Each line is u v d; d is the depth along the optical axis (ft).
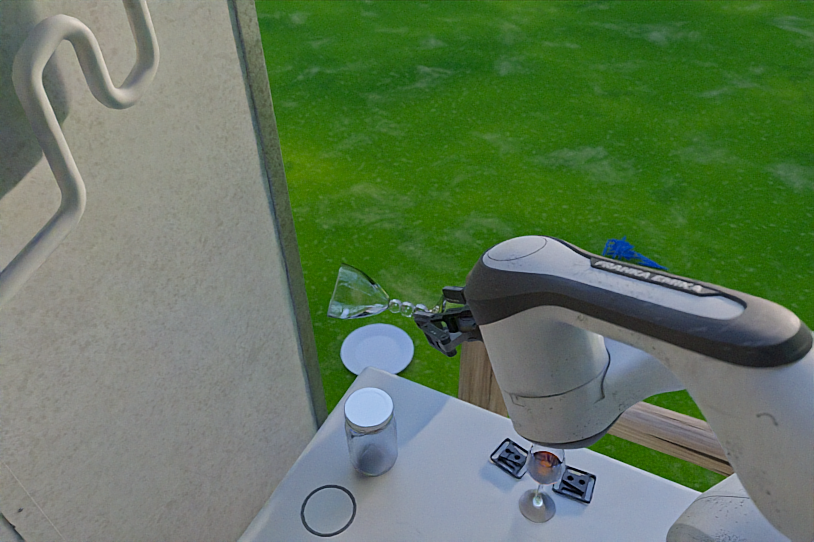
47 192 2.115
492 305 1.578
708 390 1.189
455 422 3.501
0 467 2.245
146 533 3.112
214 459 3.470
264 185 3.180
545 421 1.652
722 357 1.161
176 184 2.635
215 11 2.560
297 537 3.015
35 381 2.282
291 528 3.050
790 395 1.093
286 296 3.668
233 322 3.271
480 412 3.549
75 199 2.056
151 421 2.912
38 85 1.833
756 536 1.665
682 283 1.332
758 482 1.141
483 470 3.268
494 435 3.430
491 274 1.593
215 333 3.160
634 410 3.911
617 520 3.044
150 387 2.841
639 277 1.391
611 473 3.238
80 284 2.340
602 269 1.466
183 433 3.154
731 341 1.154
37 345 2.247
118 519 2.897
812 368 1.110
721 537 1.697
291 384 4.021
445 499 3.148
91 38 1.942
